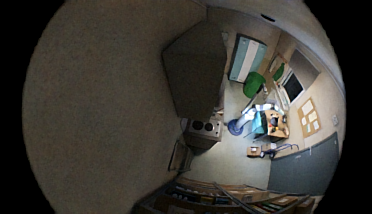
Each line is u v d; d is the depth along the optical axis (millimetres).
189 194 831
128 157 313
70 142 91
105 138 204
